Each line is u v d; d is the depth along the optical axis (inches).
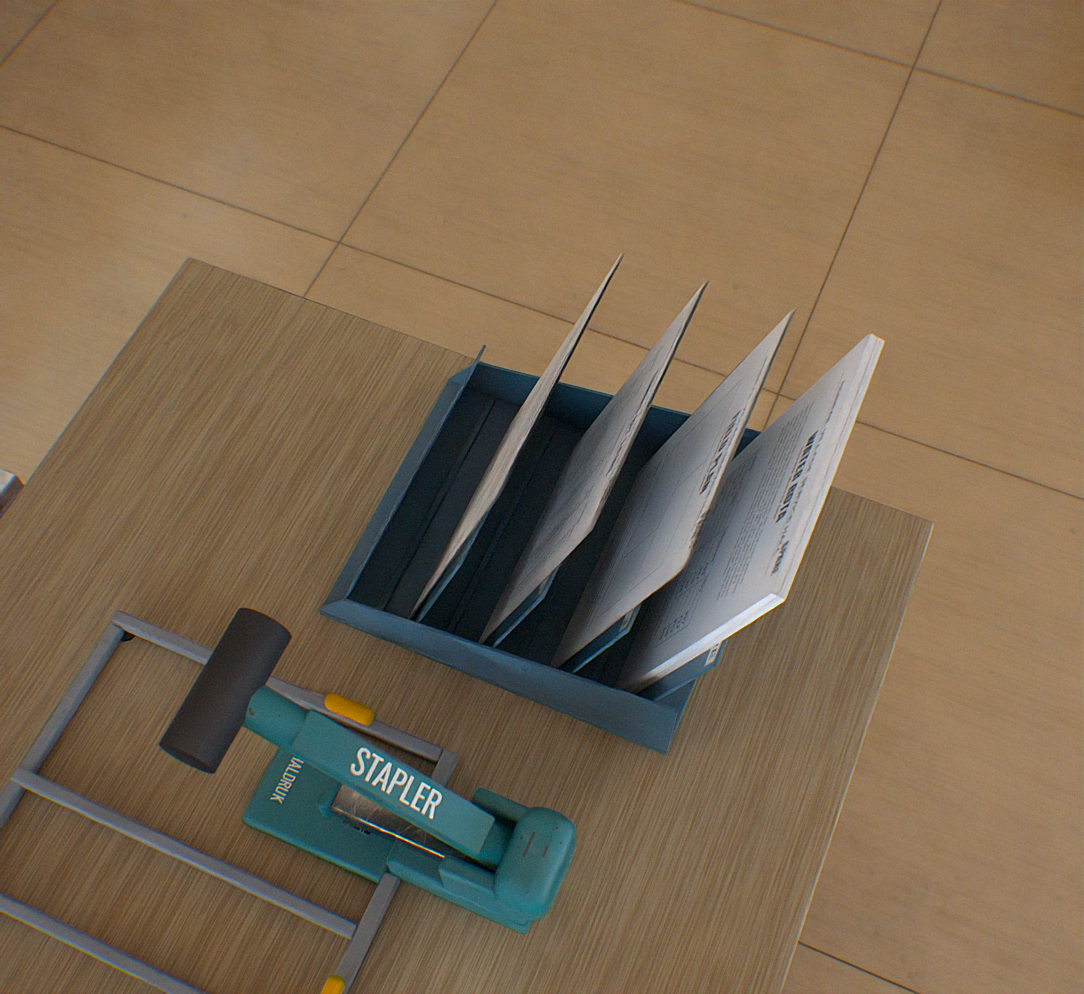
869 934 66.21
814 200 89.78
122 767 40.08
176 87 95.51
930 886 67.34
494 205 89.79
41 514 44.40
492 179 90.94
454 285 86.47
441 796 34.05
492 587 42.68
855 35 97.55
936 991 64.85
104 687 41.35
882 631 42.07
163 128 93.54
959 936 66.12
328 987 35.60
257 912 37.95
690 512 33.37
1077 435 80.46
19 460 80.20
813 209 89.39
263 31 98.27
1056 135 92.52
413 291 86.26
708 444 35.80
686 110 93.97
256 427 46.02
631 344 84.05
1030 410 81.37
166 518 44.29
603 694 37.93
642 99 94.53
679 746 40.27
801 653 41.73
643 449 45.07
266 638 32.56
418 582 42.79
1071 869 67.69
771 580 30.73
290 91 95.21
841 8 98.97
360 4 99.60
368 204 89.93
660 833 38.98
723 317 85.03
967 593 75.35
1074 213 89.04
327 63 96.57
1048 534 77.16
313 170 91.48
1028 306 85.26
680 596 38.54
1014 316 84.88
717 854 38.66
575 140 92.65
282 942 37.54
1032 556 76.47
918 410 81.44
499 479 34.99
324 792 36.55
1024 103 94.05
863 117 93.50
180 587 43.03
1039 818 69.00
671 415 42.51
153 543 43.83
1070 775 70.11
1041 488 78.67
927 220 88.84
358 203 89.98
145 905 38.07
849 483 78.95
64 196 90.51
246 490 44.79
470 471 44.81
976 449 80.03
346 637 42.12
